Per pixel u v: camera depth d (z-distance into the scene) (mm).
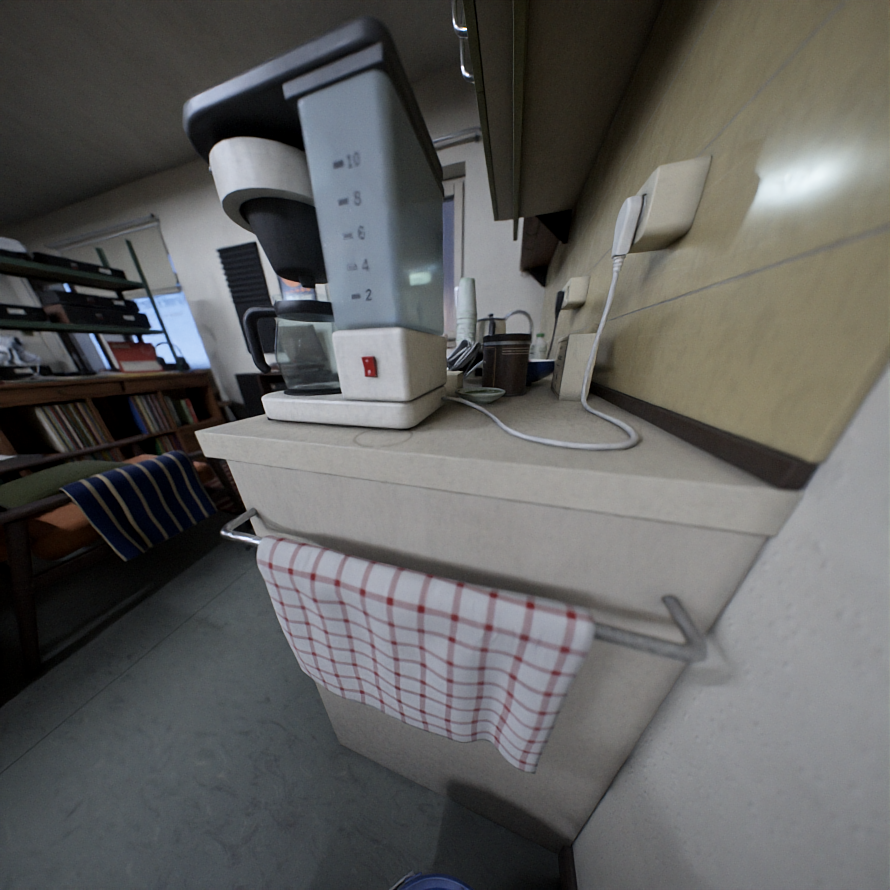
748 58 214
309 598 260
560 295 731
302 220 283
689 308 260
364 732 546
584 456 214
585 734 313
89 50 1356
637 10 385
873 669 121
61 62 1407
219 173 252
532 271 1669
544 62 451
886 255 123
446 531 252
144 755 620
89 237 2778
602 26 403
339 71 185
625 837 302
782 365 166
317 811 538
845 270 138
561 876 457
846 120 144
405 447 244
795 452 154
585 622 182
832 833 130
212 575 1131
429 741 462
